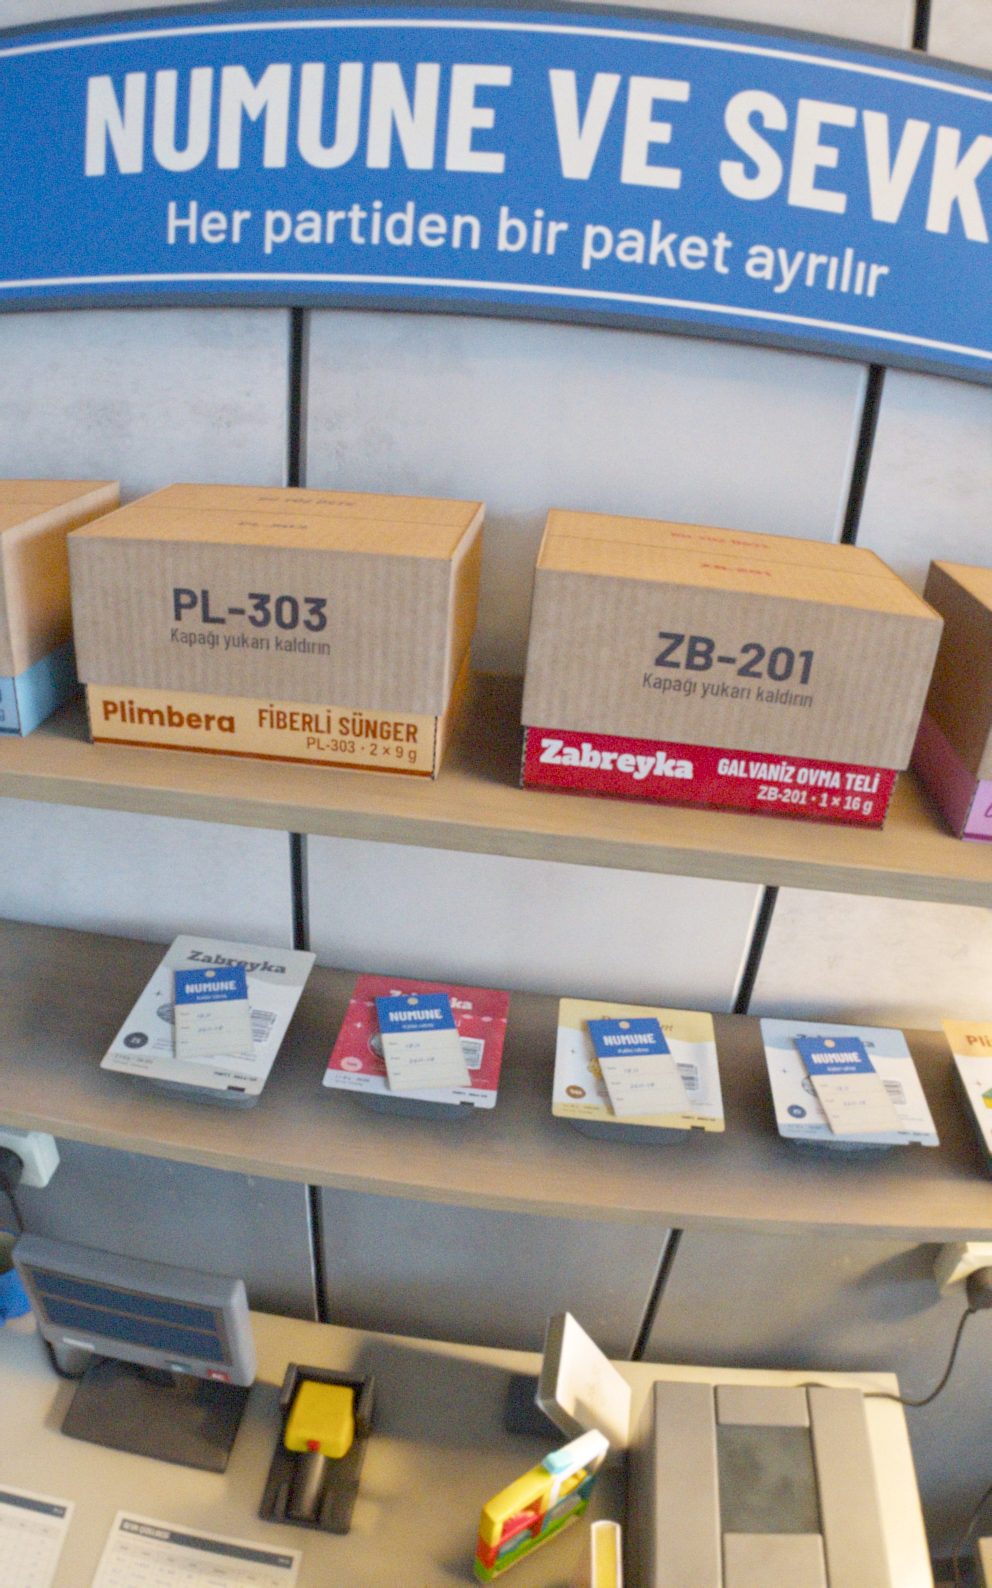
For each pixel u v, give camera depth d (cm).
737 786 57.8
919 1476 130.9
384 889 87.0
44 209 61.2
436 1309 115.8
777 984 87.9
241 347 66.6
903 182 56.0
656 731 56.4
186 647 56.6
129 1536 88.3
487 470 69.5
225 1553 88.4
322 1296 120.1
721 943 86.4
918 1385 117.7
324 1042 82.4
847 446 66.0
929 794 63.4
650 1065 76.8
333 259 62.2
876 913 83.5
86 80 56.6
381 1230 109.2
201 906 89.8
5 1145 103.8
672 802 58.7
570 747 57.7
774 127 55.4
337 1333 115.5
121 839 87.3
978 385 62.8
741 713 55.4
